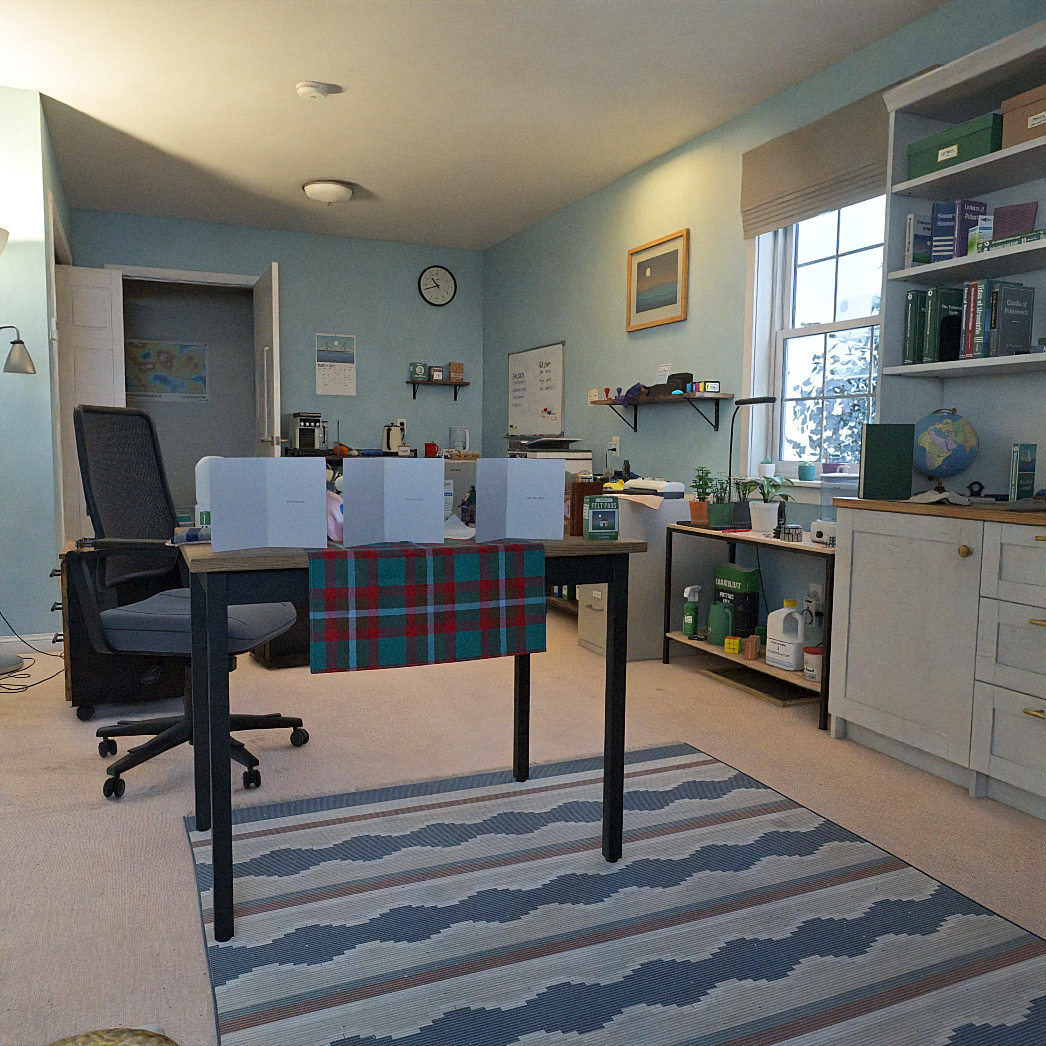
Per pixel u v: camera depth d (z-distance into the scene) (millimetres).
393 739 2887
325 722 3054
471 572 1791
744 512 3753
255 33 3245
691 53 3369
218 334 7467
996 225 2710
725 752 2802
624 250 4933
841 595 2873
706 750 2818
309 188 5058
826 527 3110
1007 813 2358
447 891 1903
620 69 3520
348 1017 1483
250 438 7647
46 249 3956
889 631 2704
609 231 5080
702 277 4274
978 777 2454
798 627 3276
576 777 2564
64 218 5231
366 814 2292
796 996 1554
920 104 2751
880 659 2740
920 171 2766
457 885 1929
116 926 1761
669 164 4505
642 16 3082
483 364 6937
